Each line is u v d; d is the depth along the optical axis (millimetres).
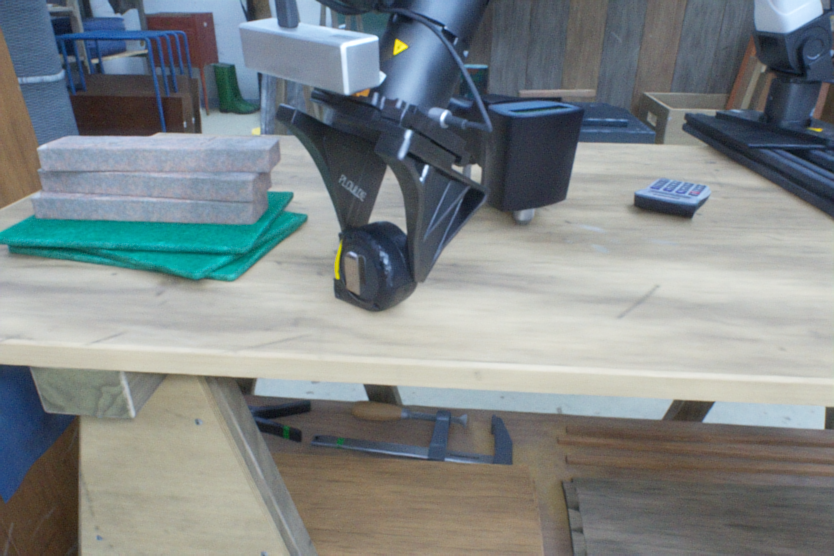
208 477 530
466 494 806
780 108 815
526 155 531
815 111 1908
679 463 877
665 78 2312
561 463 890
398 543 734
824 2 2115
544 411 1412
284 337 403
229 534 561
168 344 394
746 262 518
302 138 396
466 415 953
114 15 4407
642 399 1455
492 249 541
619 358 383
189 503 547
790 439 924
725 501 796
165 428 509
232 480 528
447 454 888
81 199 532
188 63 3275
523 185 547
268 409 966
